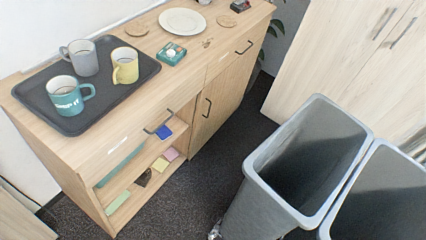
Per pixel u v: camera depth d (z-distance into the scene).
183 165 1.726
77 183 0.861
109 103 0.828
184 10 1.200
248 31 1.238
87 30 1.006
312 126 1.175
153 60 0.957
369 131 0.999
